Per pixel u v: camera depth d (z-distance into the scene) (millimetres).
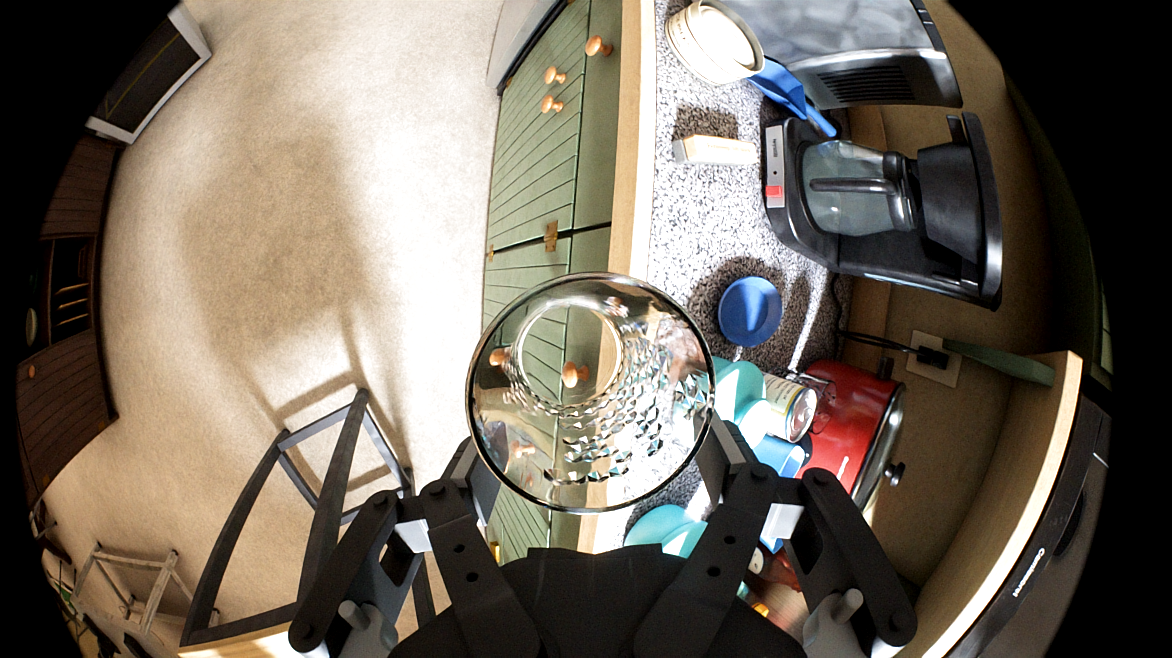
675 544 362
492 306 924
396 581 85
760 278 359
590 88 376
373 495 94
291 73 517
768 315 404
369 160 805
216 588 329
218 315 719
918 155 155
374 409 1079
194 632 203
